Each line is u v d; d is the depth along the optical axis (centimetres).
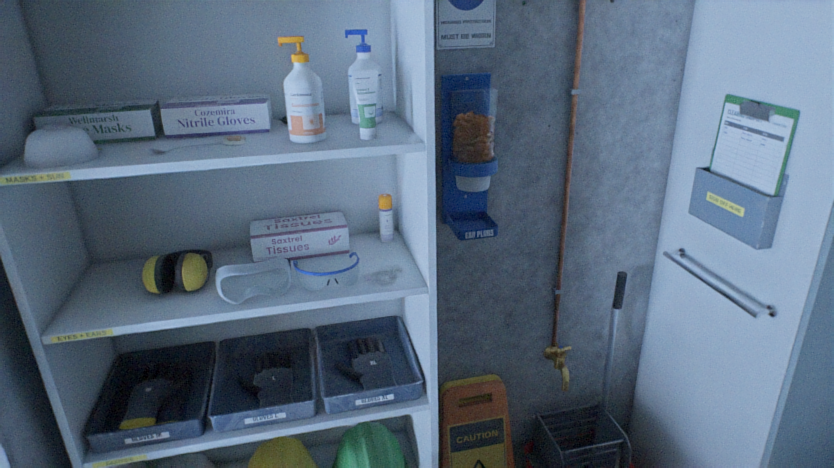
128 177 134.3
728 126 143.5
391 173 148.8
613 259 177.4
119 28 122.4
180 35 125.6
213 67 129.5
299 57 108.8
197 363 154.0
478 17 139.6
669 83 158.7
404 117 130.6
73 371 123.0
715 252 153.8
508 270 170.0
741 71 138.3
